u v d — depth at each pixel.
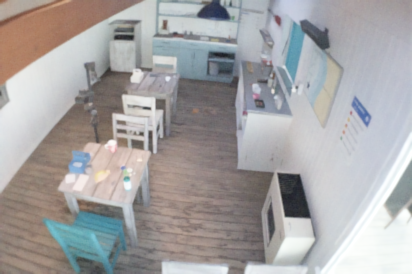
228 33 5.903
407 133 1.158
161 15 5.534
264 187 3.501
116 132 3.091
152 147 3.981
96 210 2.921
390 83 1.316
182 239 2.750
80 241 1.880
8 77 0.817
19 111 3.191
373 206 1.429
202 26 5.850
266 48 5.455
